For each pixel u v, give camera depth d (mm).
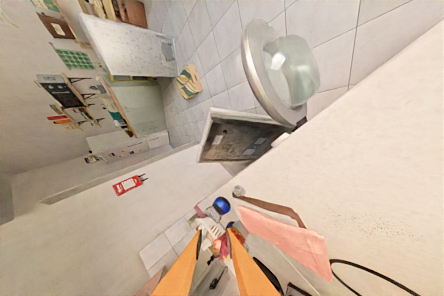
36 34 1385
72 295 826
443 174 92
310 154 156
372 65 546
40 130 2077
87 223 1087
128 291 898
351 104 109
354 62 578
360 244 167
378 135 107
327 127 130
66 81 1613
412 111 89
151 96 2341
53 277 853
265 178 242
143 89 2143
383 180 118
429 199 103
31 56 1474
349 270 202
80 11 1443
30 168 2447
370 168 121
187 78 1434
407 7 437
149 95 2300
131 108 2282
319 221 198
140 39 1200
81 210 1136
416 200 109
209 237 700
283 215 240
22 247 904
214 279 864
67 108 1974
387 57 511
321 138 139
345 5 523
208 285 920
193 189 1573
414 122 91
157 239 1138
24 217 1008
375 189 126
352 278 206
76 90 1836
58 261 905
